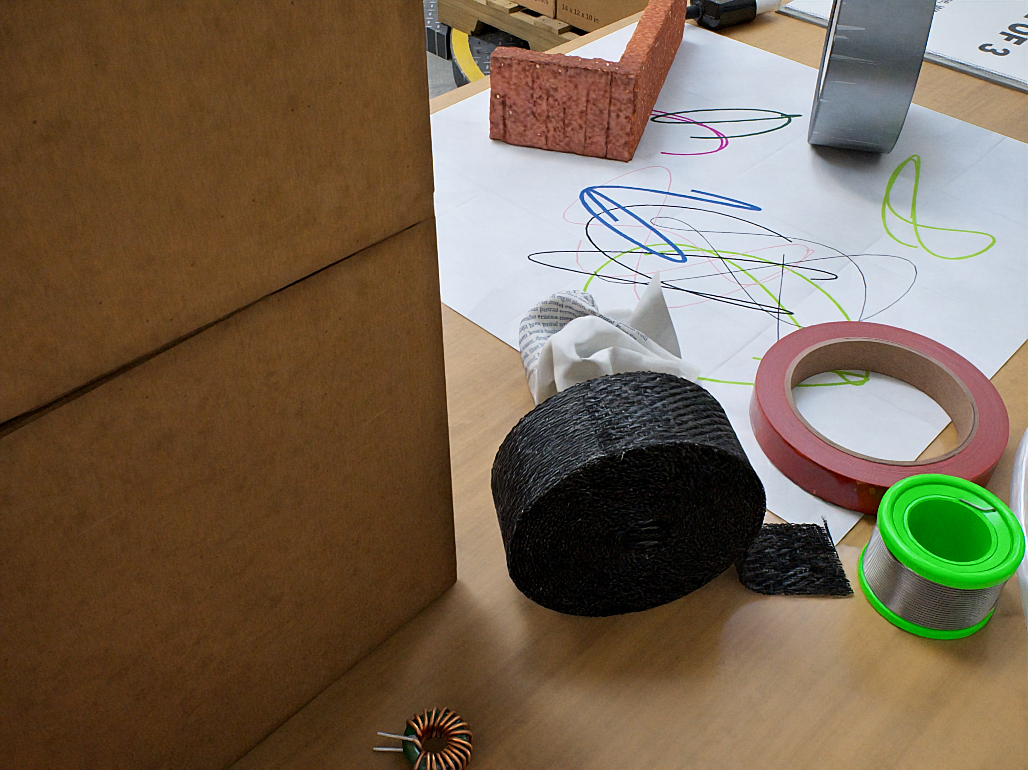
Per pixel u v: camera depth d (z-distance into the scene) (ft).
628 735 1.093
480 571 1.256
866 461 1.315
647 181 1.953
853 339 1.501
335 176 0.743
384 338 0.902
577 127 1.985
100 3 0.560
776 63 2.353
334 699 1.124
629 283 1.705
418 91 0.759
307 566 0.982
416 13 0.721
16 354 0.634
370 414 0.940
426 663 1.158
